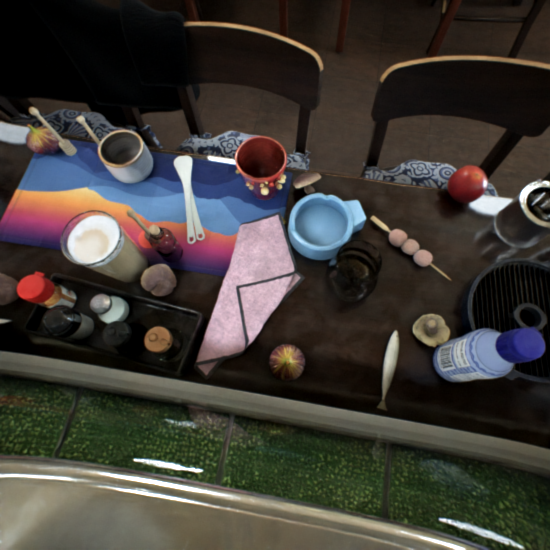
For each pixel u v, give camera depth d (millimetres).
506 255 674
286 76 915
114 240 531
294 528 294
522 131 924
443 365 568
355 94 2011
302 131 1048
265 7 2228
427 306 642
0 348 618
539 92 846
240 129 1932
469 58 824
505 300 626
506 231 665
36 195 712
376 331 627
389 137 1917
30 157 742
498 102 893
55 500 302
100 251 527
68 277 627
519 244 670
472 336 495
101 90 1045
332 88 2024
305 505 304
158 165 736
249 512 298
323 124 1944
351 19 2197
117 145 703
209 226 691
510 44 2119
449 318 635
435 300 646
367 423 515
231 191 716
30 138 706
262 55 895
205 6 2227
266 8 2225
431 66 832
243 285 645
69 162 737
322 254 648
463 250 677
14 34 949
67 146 720
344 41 2140
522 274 642
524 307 622
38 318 619
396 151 1888
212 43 892
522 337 414
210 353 606
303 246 641
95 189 717
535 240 651
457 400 591
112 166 653
